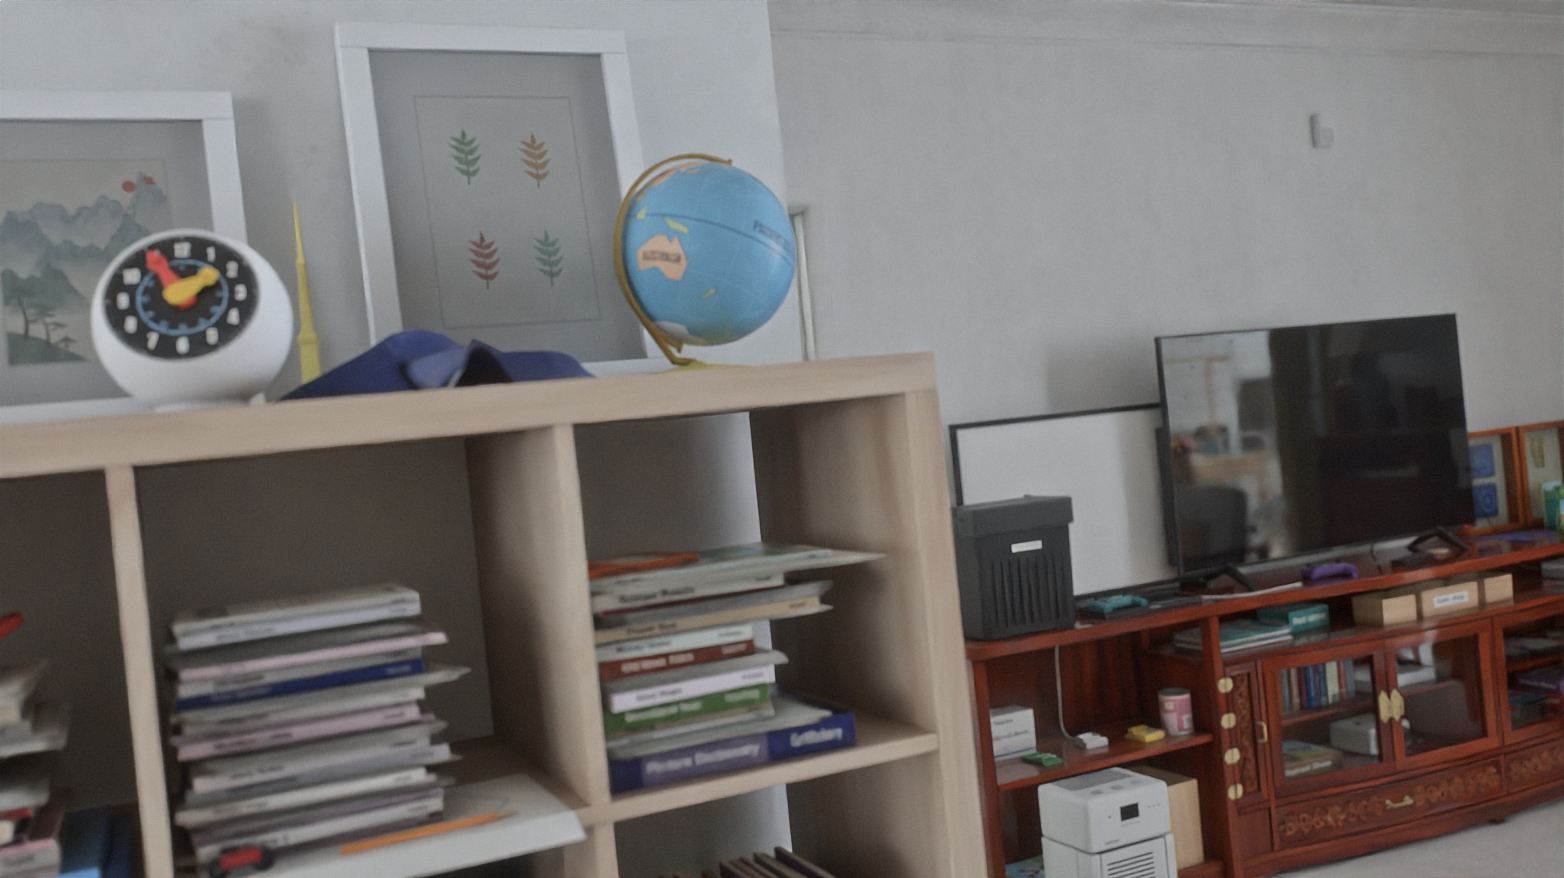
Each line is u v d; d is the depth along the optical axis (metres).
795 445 1.564
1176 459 3.917
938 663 1.331
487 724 1.555
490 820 1.166
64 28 1.401
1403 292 4.687
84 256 1.364
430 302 1.485
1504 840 3.960
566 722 1.239
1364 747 4.125
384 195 1.473
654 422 1.651
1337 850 3.858
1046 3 4.000
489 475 1.432
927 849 1.371
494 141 1.545
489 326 1.506
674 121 1.676
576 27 1.628
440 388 1.190
